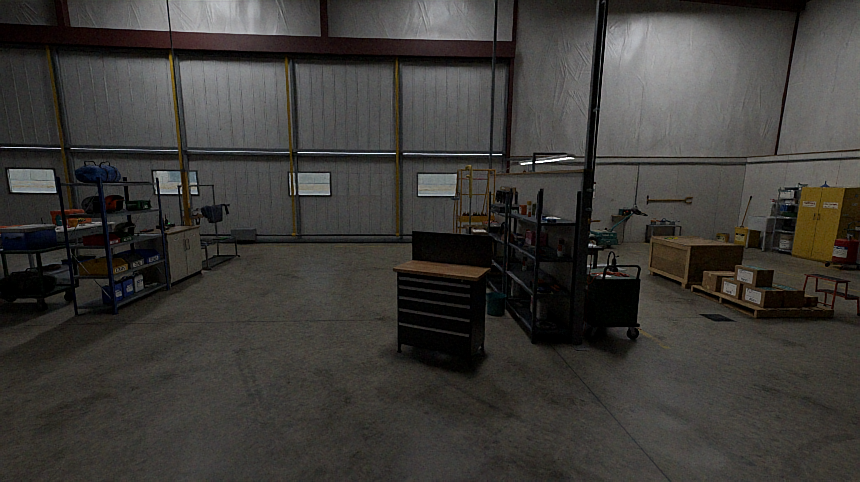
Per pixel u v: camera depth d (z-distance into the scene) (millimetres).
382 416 3117
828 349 4480
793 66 11183
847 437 2970
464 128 11120
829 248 8981
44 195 10881
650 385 3632
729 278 6092
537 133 11255
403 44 10494
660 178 11566
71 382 3648
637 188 11580
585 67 11050
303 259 9052
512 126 11197
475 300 3913
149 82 10571
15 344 4469
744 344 4571
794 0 10837
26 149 10617
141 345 4424
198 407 3241
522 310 5208
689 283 6803
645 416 3160
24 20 10240
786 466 2654
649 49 11058
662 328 5018
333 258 9184
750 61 11231
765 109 11459
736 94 11363
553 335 4751
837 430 3048
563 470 2567
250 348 4342
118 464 2618
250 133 10878
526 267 5769
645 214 10603
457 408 3231
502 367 3935
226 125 10818
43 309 5533
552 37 10900
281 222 11283
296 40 10361
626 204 11639
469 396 3409
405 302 4131
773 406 3340
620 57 11057
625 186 11556
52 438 2884
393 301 6007
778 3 10829
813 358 4248
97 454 2714
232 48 10322
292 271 7890
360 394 3430
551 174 5129
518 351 4302
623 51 11039
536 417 3122
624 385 3624
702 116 11414
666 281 7329
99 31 10131
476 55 10621
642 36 11010
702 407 3300
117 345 4427
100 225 7618
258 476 2502
